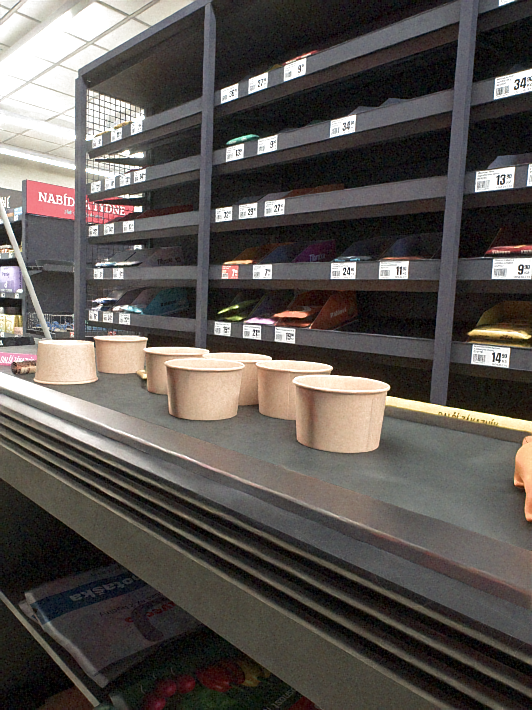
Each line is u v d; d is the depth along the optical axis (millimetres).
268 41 1612
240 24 1519
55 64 4569
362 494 533
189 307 2067
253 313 1519
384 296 1491
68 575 1131
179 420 905
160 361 1126
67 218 4134
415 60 1271
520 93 937
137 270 1827
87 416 821
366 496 527
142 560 676
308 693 486
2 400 985
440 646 372
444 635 371
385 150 1468
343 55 1194
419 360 1112
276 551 485
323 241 1552
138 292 2125
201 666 859
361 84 1385
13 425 918
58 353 1205
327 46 1589
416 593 385
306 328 1312
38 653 1217
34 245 4010
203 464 610
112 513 725
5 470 1005
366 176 1515
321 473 654
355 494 532
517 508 565
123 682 847
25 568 1173
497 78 963
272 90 1368
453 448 798
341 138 1224
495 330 1006
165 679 827
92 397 1074
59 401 925
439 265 1057
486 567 392
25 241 3944
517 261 953
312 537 464
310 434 765
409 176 1421
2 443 960
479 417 918
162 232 1739
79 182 2040
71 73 4745
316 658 477
